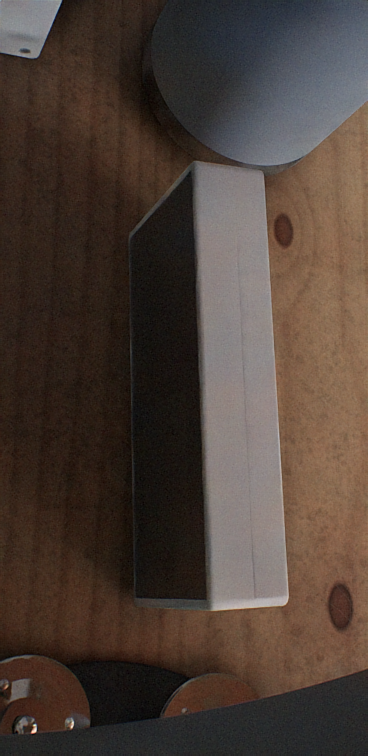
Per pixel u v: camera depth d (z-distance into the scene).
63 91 0.343
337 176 0.388
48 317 0.318
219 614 0.316
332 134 0.393
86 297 0.326
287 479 0.340
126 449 0.317
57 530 0.300
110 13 0.361
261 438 0.263
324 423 0.353
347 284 0.375
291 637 0.325
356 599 0.339
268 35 0.280
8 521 0.294
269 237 0.365
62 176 0.334
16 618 0.287
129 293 0.331
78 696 0.283
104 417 0.317
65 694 0.282
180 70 0.321
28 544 0.295
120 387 0.322
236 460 0.258
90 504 0.307
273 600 0.252
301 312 0.362
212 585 0.245
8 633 0.285
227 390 0.262
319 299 0.368
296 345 0.357
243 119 0.318
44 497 0.301
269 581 0.252
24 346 0.311
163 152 0.355
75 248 0.329
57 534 0.300
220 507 0.252
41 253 0.323
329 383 0.359
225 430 0.259
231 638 0.315
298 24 0.270
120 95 0.353
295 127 0.319
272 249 0.364
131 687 0.293
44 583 0.294
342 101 0.306
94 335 0.323
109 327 0.326
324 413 0.355
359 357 0.368
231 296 0.271
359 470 0.355
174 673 0.300
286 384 0.351
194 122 0.332
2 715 0.271
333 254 0.376
